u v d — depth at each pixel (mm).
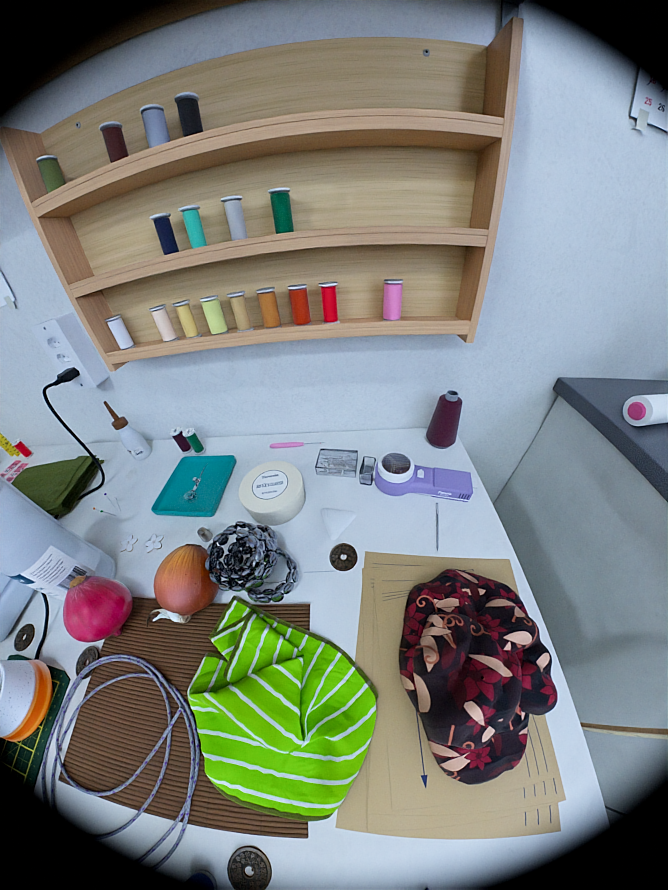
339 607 265
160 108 161
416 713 182
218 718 177
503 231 273
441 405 402
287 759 156
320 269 309
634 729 146
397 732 171
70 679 186
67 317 318
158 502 378
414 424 503
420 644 201
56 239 221
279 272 310
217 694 174
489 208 220
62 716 155
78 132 169
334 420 496
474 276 278
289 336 320
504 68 132
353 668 216
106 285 259
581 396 364
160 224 235
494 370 417
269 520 339
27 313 315
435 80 166
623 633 272
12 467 475
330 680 206
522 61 144
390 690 199
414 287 323
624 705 234
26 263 263
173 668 210
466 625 191
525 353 392
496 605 210
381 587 278
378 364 414
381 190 246
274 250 250
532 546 526
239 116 190
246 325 328
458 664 168
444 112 161
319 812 125
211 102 177
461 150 212
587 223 250
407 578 284
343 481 410
